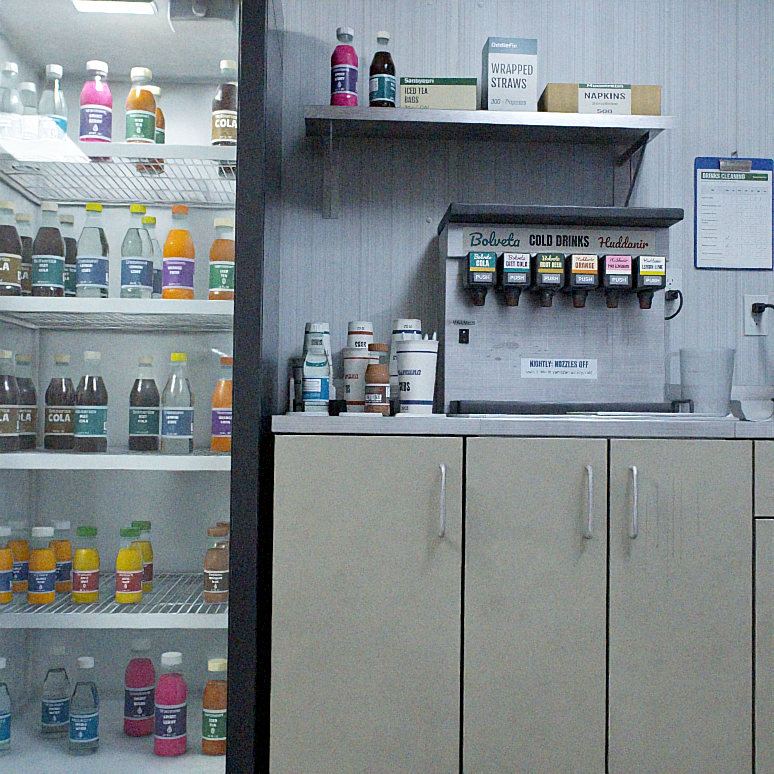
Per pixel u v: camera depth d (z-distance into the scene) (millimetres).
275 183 2438
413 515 2027
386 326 2737
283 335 2720
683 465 2063
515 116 2501
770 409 2239
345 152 2745
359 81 2753
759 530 2068
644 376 2572
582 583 2043
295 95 2741
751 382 2793
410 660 2018
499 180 2768
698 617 2056
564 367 2560
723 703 2053
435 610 2024
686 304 2789
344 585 2015
